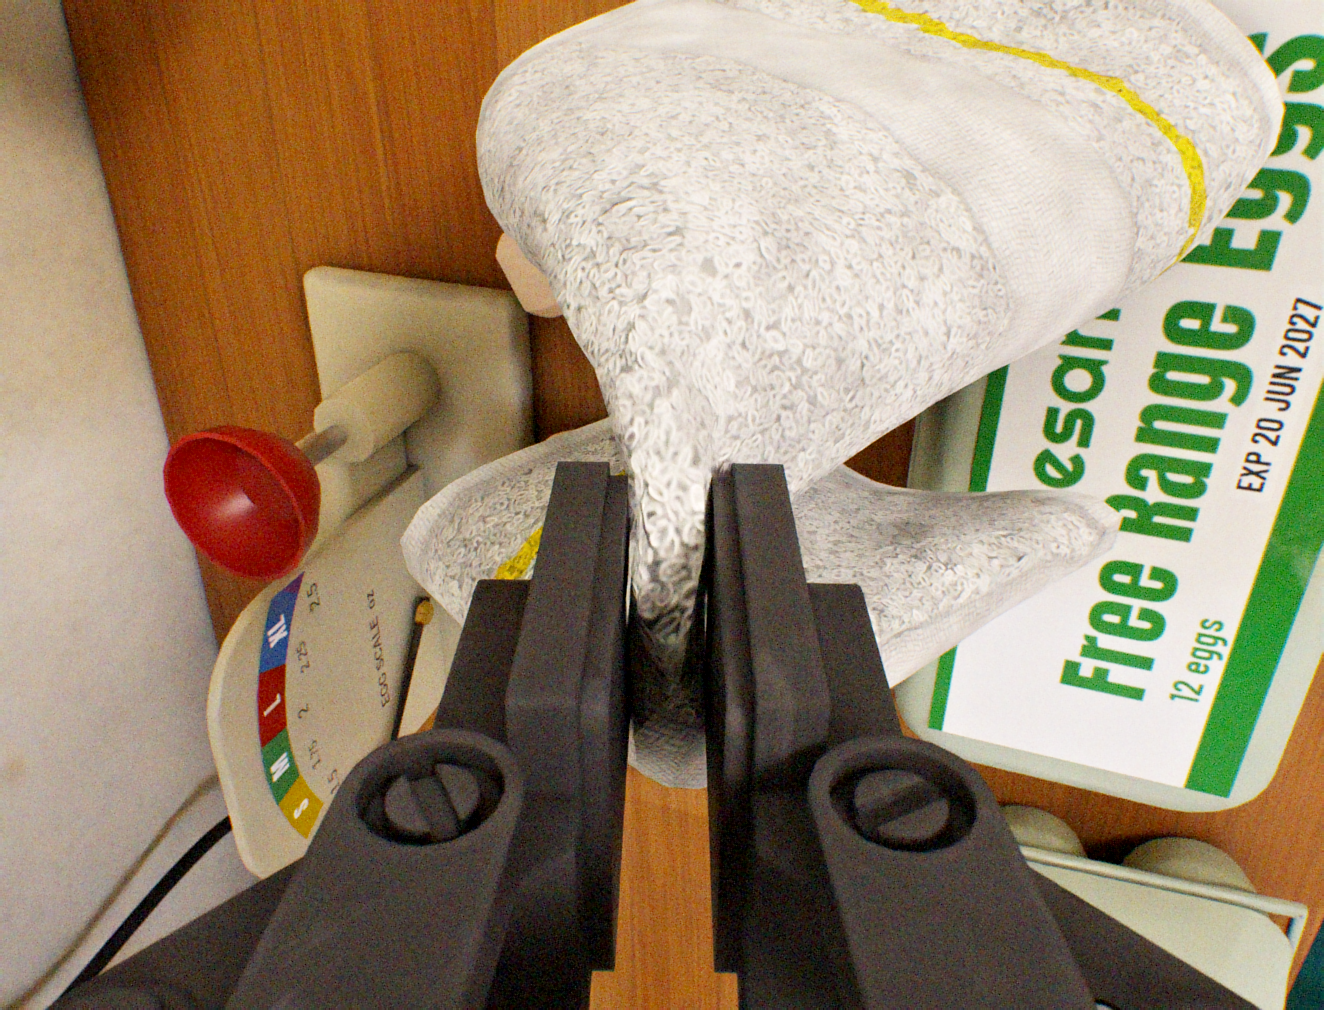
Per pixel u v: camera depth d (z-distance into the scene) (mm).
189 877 495
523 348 342
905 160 140
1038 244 146
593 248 118
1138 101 170
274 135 345
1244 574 232
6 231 350
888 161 139
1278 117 180
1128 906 318
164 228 378
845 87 153
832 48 171
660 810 431
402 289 343
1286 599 231
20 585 379
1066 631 253
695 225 119
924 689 275
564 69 171
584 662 79
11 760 389
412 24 312
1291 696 243
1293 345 207
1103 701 258
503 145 156
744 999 87
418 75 319
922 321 132
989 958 58
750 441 115
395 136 331
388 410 328
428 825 68
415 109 324
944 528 175
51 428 380
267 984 56
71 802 419
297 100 337
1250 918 312
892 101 151
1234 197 178
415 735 73
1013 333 148
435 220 340
